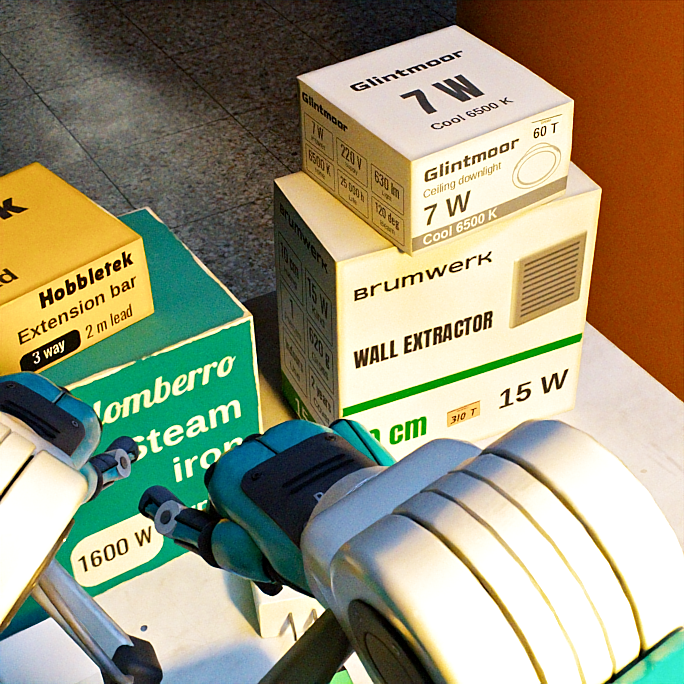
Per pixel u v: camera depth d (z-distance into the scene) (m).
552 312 0.797
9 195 0.700
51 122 2.684
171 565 0.764
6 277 0.644
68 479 0.344
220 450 0.737
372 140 0.692
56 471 0.343
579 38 1.446
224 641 0.721
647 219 1.498
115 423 0.684
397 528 0.279
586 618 0.268
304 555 0.322
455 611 0.262
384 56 0.754
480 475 0.285
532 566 0.267
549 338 0.809
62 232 0.673
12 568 0.323
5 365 0.645
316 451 0.386
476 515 0.275
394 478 0.329
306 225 0.734
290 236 0.766
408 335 0.758
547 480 0.279
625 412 0.856
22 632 0.693
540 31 1.494
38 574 0.335
